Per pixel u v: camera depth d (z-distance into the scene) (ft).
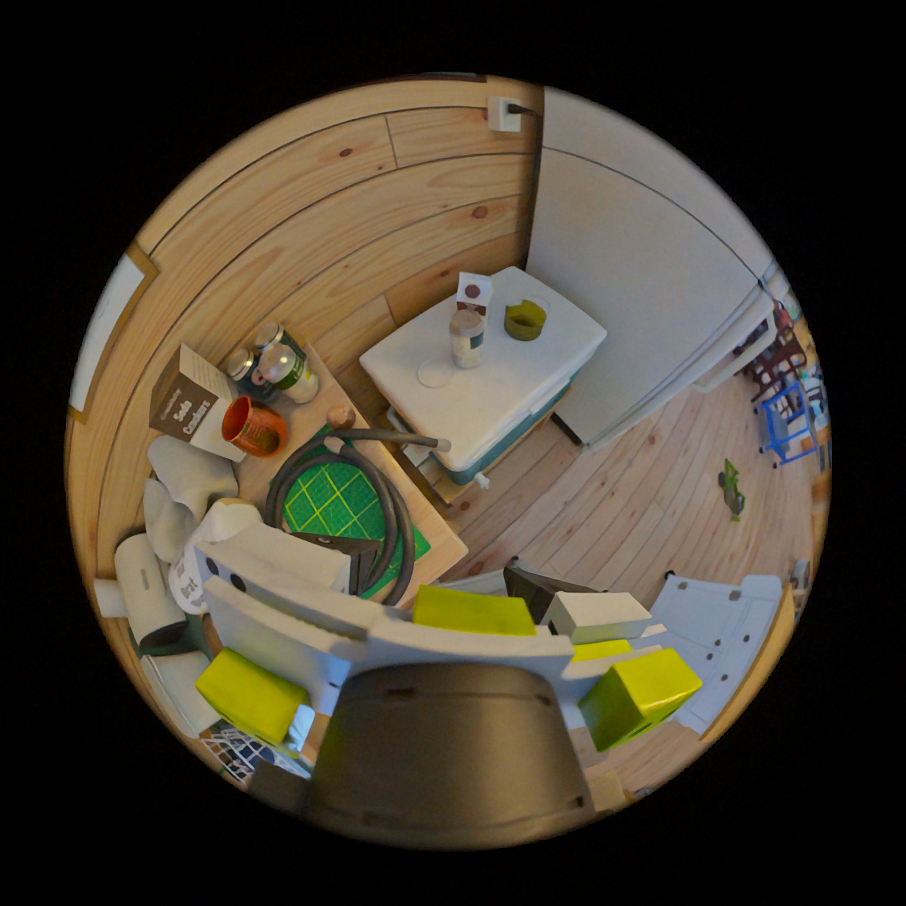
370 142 0.542
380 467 1.215
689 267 0.794
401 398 1.648
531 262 2.056
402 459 3.779
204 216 0.347
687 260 0.766
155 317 0.513
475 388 1.619
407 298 1.939
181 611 1.001
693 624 1.867
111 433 0.526
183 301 0.623
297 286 1.177
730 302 0.661
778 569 2.293
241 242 0.661
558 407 3.759
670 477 3.766
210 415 0.924
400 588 1.010
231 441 0.910
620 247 1.168
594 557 3.622
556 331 1.695
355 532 1.137
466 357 1.509
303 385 1.211
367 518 1.149
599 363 2.390
